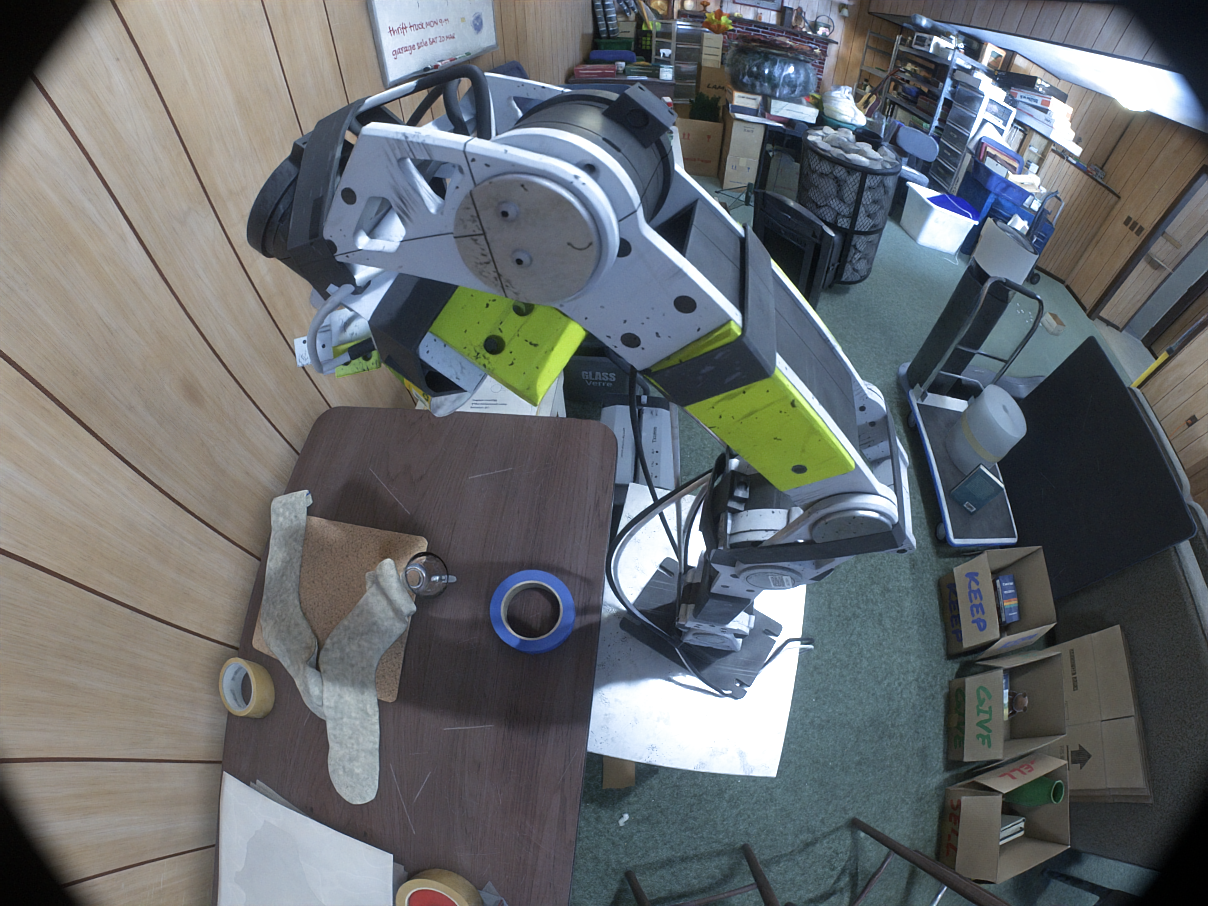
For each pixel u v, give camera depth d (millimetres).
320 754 439
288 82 413
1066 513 978
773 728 510
